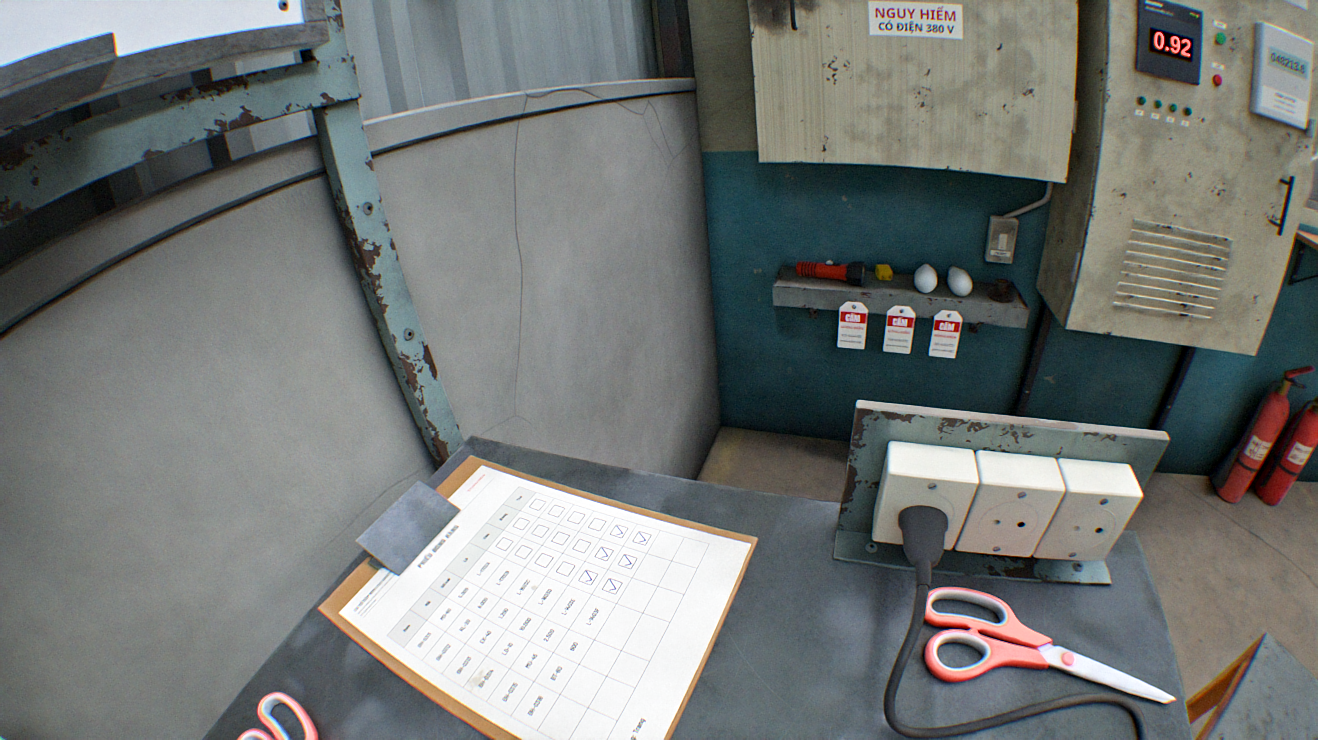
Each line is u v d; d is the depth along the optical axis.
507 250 0.629
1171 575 0.932
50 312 0.162
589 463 0.498
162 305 0.244
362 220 0.386
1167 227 0.742
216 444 0.294
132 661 0.199
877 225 1.254
